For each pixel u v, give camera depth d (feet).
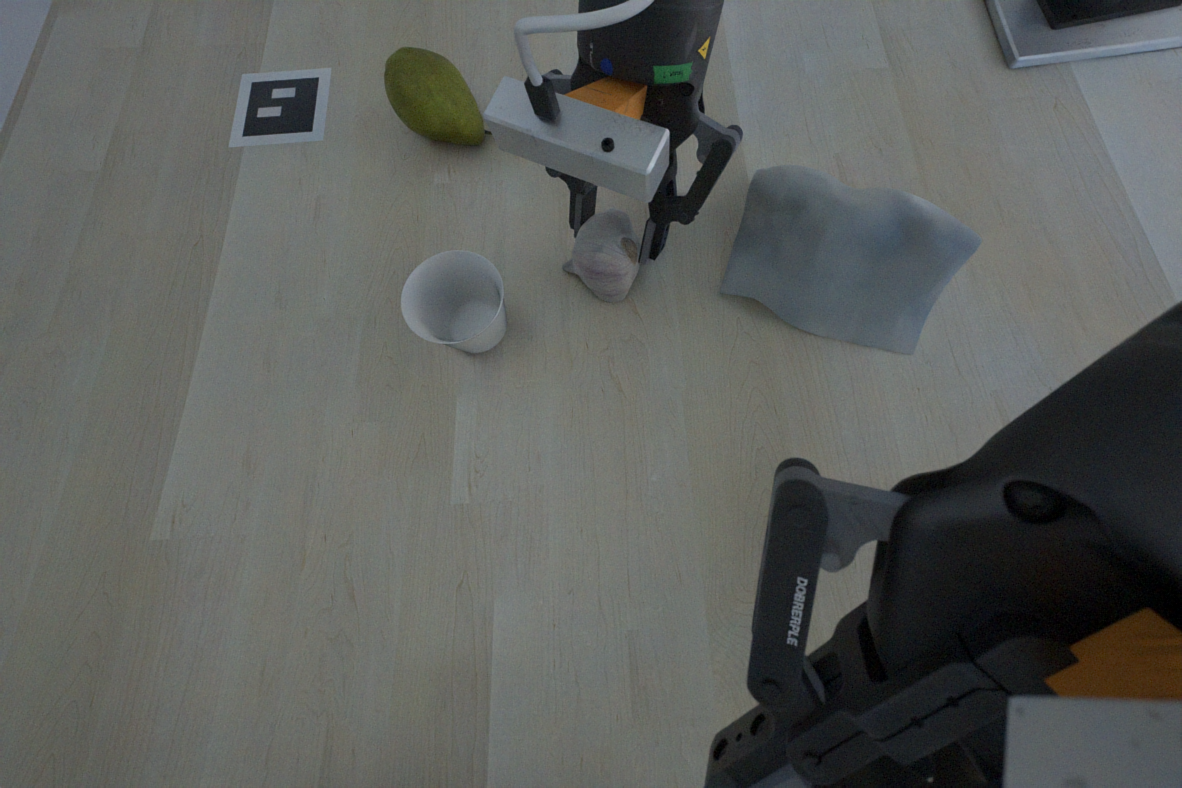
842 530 0.362
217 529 1.066
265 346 1.200
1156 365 0.281
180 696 0.970
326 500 1.072
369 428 1.118
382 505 1.061
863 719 0.339
